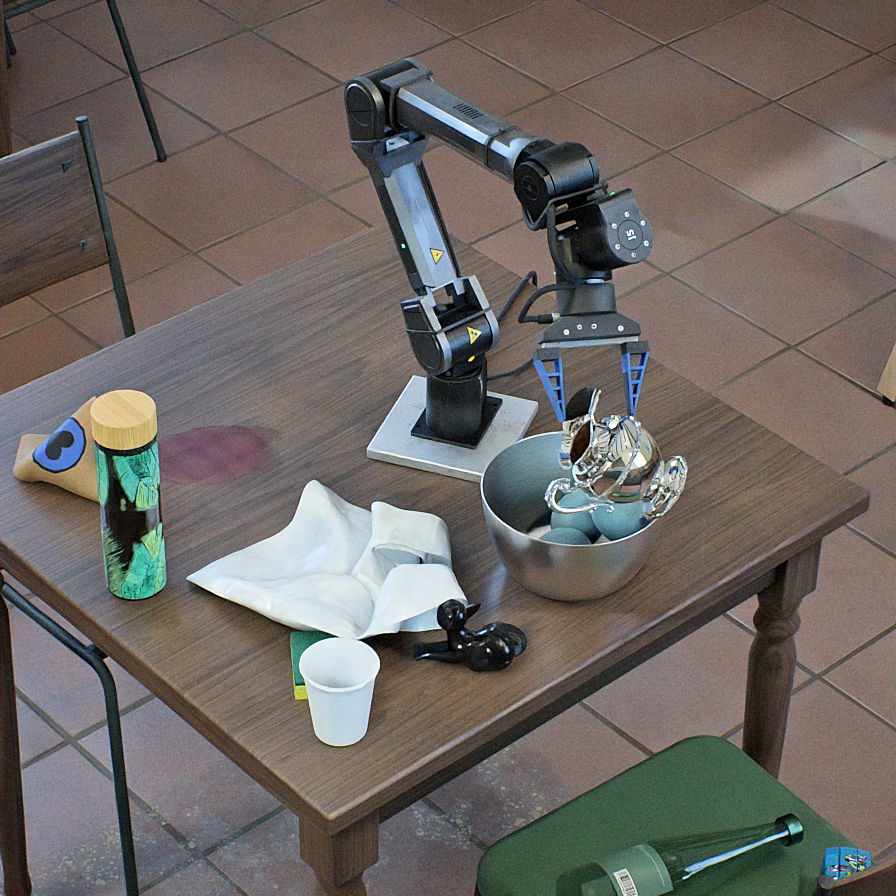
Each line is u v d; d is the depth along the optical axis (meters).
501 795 3.704
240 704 2.738
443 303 3.330
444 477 3.046
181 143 5.108
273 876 3.576
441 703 2.742
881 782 3.731
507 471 2.931
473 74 5.336
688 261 4.798
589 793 3.055
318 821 2.626
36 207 3.529
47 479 3.007
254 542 2.949
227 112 5.206
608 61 5.383
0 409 3.142
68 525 2.969
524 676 2.777
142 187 4.978
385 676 2.774
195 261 4.778
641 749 3.783
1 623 3.216
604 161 5.072
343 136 5.136
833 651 3.953
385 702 2.743
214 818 3.663
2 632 3.224
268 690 2.755
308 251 4.808
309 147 5.102
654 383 3.198
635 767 3.091
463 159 5.072
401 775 2.660
